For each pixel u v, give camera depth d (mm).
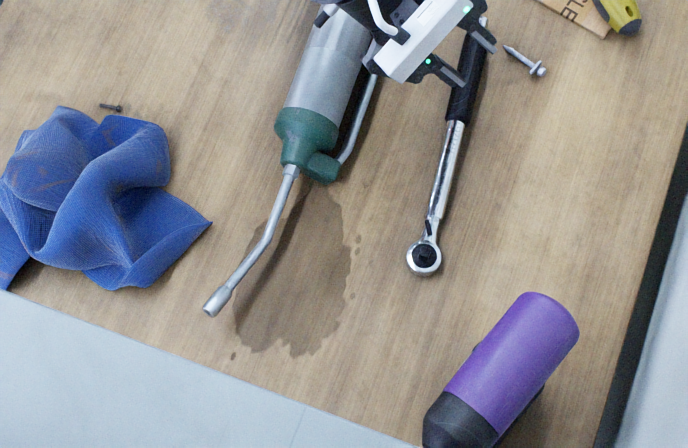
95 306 1031
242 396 300
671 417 877
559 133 1101
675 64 1130
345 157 1065
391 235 1060
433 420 791
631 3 1110
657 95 1117
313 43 1072
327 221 1064
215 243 1055
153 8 1144
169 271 1044
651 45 1137
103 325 1025
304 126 1033
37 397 299
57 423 297
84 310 1030
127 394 300
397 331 1027
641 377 1046
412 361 1017
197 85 1114
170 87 1112
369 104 1109
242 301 1035
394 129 1100
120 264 1035
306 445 296
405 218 1067
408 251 1039
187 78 1116
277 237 1058
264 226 1062
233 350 1018
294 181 1078
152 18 1140
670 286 1061
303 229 1061
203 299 1035
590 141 1098
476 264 1051
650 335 1074
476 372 795
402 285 1043
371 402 1003
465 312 1034
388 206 1071
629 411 1046
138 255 1020
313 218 1065
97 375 302
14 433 296
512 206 1073
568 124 1104
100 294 1035
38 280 1039
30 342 305
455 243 1058
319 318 1030
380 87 1116
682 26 1146
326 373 1012
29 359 303
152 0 1147
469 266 1050
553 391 1009
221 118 1101
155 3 1146
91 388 300
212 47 1129
